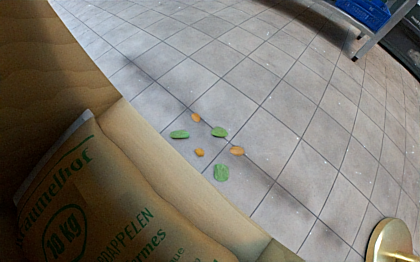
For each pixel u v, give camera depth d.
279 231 0.356
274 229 0.358
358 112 0.516
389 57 0.748
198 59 0.596
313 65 0.612
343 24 0.852
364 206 0.368
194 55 0.605
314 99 0.531
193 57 0.600
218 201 0.293
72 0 1.009
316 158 0.437
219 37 0.661
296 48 0.656
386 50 0.787
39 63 0.174
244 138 0.462
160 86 0.537
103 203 0.180
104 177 0.215
